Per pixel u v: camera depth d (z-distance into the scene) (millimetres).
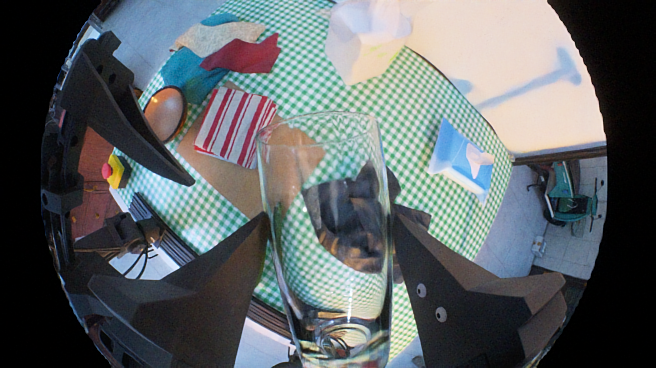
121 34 1034
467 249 451
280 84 420
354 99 433
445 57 403
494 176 466
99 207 662
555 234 1207
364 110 434
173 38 1119
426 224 436
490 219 461
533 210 1384
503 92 336
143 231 302
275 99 419
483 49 293
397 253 88
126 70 58
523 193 1363
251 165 395
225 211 403
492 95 374
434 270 59
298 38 427
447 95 457
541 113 272
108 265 65
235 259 64
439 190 445
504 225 1323
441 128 421
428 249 64
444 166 398
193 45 375
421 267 67
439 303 53
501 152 472
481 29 251
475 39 287
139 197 367
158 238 353
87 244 145
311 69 427
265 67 411
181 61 379
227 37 368
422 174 442
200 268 52
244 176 405
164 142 334
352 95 433
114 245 203
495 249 1309
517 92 296
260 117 398
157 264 1072
